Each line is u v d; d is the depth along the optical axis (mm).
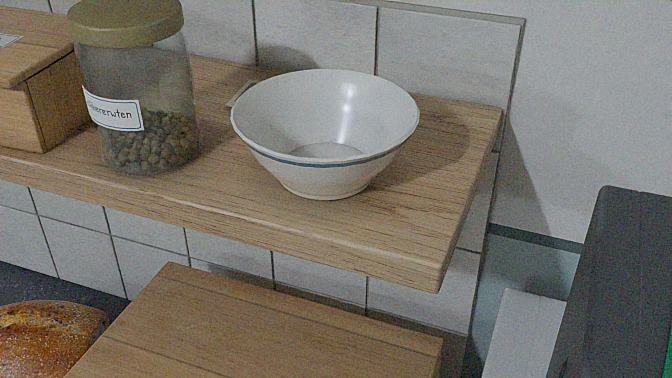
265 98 536
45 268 1078
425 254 450
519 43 588
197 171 534
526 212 687
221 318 753
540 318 671
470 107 622
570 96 602
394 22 616
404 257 449
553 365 467
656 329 316
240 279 910
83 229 981
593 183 641
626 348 306
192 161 546
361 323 746
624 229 377
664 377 290
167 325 744
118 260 991
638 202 399
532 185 667
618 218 385
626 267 351
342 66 663
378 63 647
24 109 531
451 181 522
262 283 897
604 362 299
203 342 724
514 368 620
